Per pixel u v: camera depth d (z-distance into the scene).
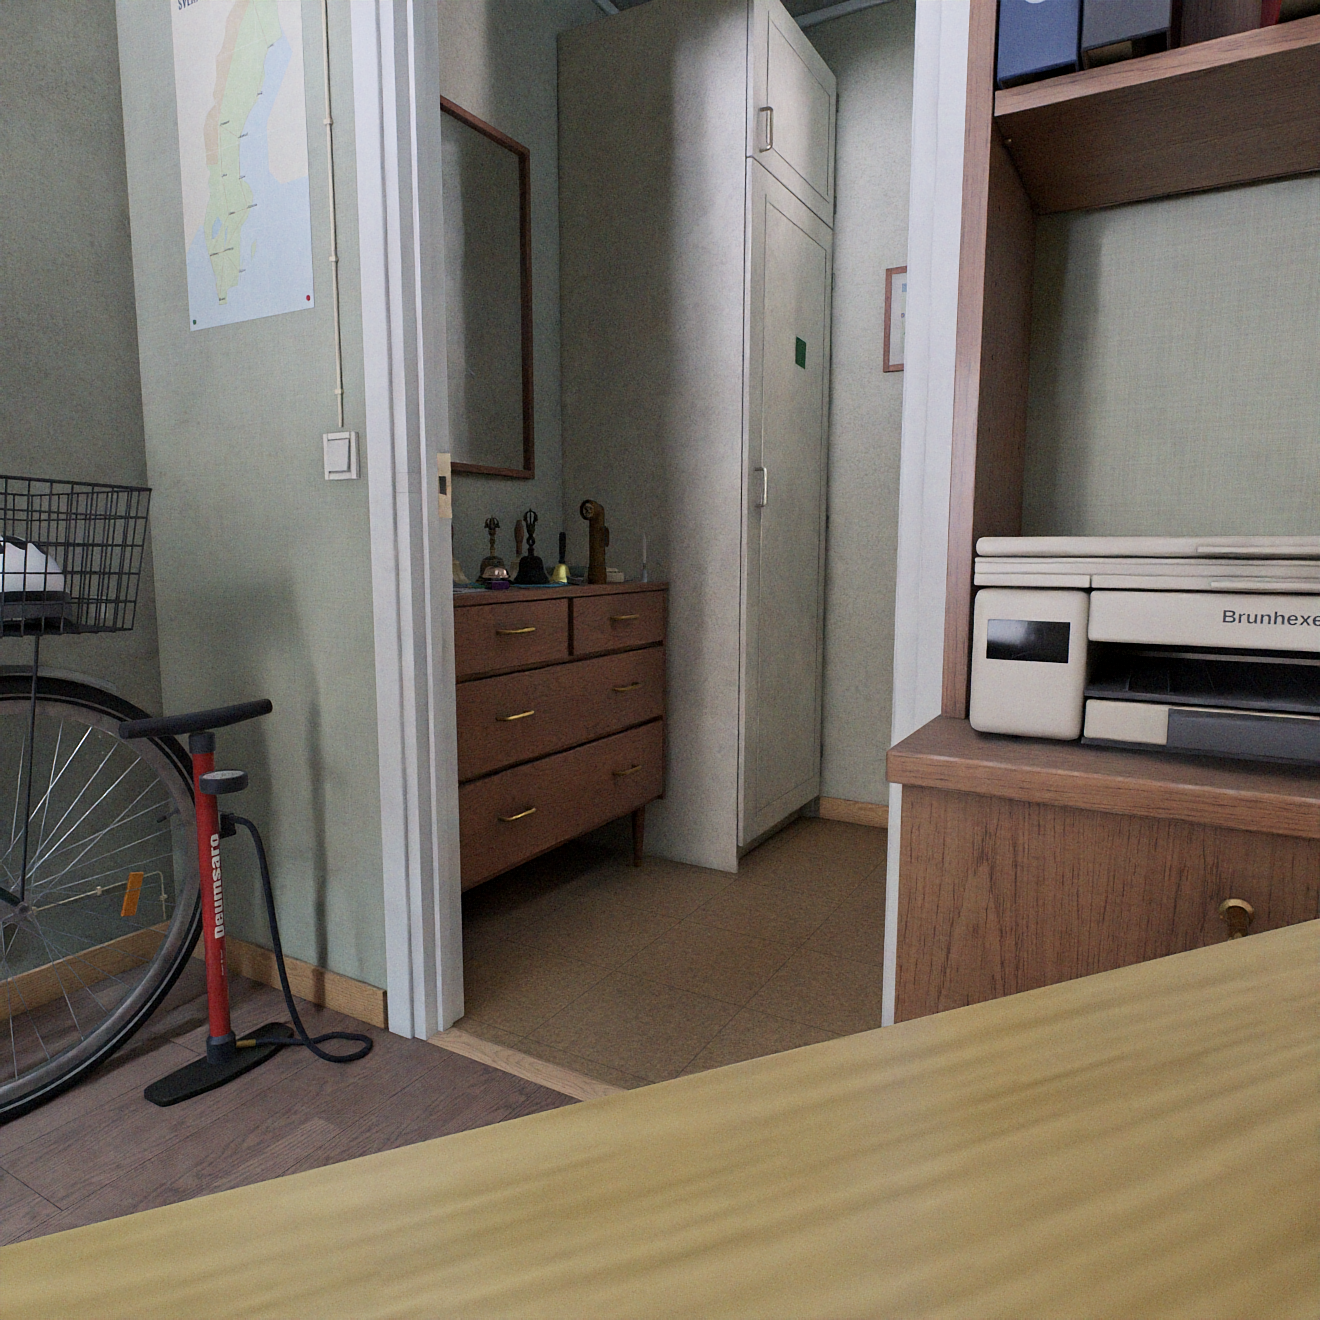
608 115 2.404
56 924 1.763
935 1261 0.175
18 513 1.660
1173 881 0.611
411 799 1.568
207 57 1.632
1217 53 0.661
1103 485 0.978
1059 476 0.999
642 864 2.505
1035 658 0.687
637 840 2.485
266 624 1.718
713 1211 0.188
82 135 1.714
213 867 1.488
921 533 1.071
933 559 1.066
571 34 2.434
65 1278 0.170
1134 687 0.685
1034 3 0.701
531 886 2.354
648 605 2.352
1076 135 0.774
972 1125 0.216
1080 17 0.690
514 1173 0.199
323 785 1.684
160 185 1.740
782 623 2.580
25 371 1.656
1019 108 0.730
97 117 1.735
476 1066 1.539
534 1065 1.533
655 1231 0.182
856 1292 0.168
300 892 1.752
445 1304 0.165
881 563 2.773
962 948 0.688
